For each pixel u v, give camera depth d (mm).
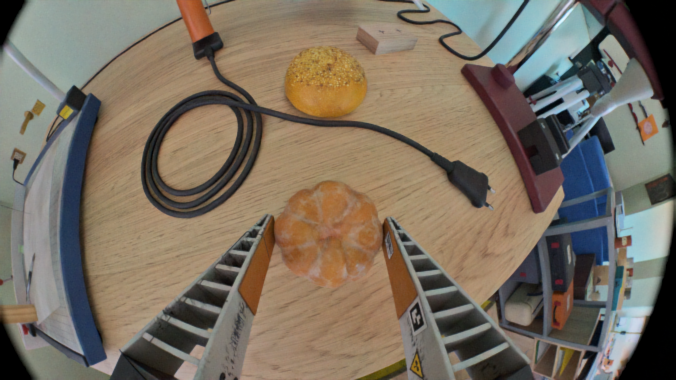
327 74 121
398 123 153
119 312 84
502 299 788
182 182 127
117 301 87
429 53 195
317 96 126
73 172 93
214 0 239
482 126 164
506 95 167
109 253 100
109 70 176
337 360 97
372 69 172
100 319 74
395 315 109
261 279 78
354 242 84
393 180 137
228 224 121
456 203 135
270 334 101
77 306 53
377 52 176
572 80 215
